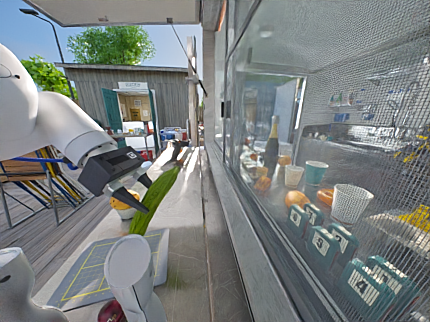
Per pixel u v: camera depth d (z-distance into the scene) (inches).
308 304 5.60
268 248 8.62
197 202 18.34
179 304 8.15
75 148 8.51
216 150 35.50
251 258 8.60
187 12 33.79
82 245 11.78
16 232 56.97
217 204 19.73
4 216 65.97
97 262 10.33
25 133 7.27
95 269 9.84
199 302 8.27
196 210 16.76
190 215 15.89
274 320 5.86
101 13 31.39
